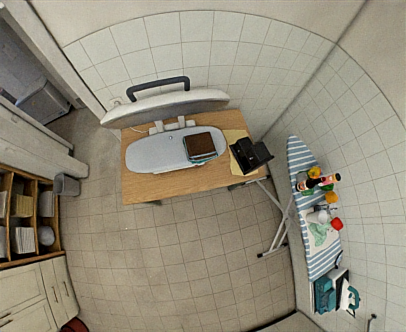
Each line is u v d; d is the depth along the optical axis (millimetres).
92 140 1819
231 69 671
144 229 1462
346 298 366
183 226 1489
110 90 615
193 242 1434
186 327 1059
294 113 1055
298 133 1074
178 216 1524
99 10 235
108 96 647
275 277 1278
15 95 1330
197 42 487
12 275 420
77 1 168
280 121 1288
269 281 1265
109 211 1507
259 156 667
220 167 872
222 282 1282
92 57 401
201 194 1608
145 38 414
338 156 698
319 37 408
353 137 549
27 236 793
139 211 1526
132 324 1023
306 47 493
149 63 542
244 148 784
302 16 323
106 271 1258
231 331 1031
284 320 953
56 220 1316
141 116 512
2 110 528
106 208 1516
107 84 571
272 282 1257
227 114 1007
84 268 1233
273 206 1568
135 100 457
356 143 535
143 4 275
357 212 555
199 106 554
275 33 440
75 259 1257
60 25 209
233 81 765
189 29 418
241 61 620
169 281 1276
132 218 1496
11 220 770
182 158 742
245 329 1032
